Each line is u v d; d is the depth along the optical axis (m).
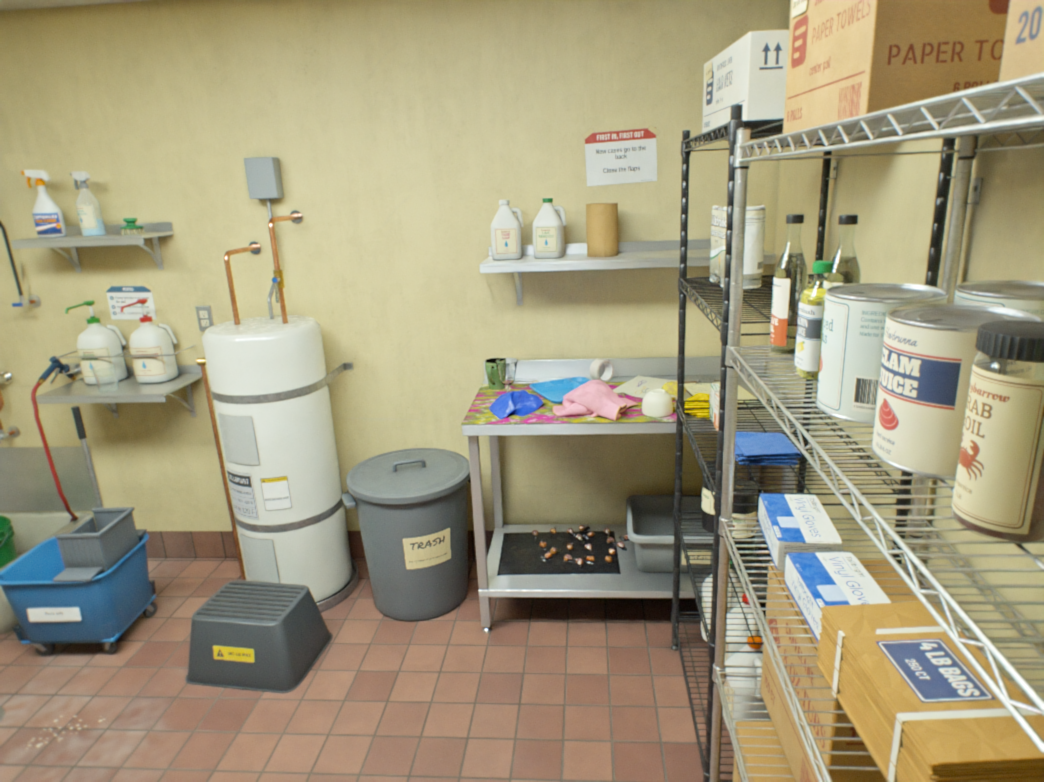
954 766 0.772
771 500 1.496
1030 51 0.616
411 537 2.693
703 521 2.306
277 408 2.652
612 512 3.174
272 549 2.801
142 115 2.807
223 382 2.624
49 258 3.013
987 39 0.939
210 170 2.852
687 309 2.877
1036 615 1.175
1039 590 1.166
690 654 2.569
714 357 2.910
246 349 2.564
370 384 3.076
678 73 2.619
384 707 2.370
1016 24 0.632
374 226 2.870
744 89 1.591
